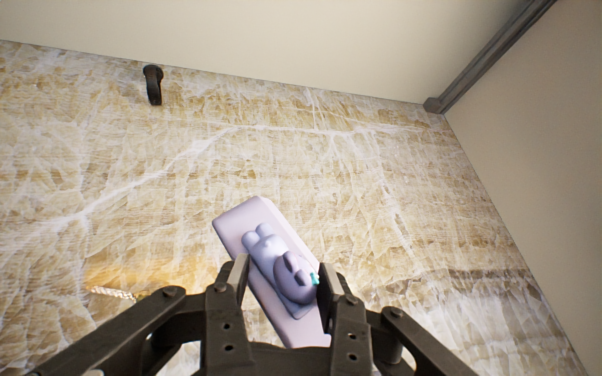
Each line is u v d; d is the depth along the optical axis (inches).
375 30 26.24
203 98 25.48
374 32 26.40
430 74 32.08
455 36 28.07
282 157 24.58
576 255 22.96
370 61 29.27
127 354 3.08
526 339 22.16
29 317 14.05
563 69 24.08
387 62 29.70
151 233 17.92
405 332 3.94
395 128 31.91
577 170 23.01
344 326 3.56
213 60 26.57
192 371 14.85
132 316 3.43
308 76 29.84
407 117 33.85
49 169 18.13
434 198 27.65
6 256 15.07
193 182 20.72
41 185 17.48
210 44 25.13
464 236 26.12
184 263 17.56
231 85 27.52
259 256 5.84
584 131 22.62
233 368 2.55
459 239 25.73
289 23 24.47
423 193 27.56
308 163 25.12
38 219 16.44
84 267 15.87
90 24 22.23
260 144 24.61
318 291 5.95
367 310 4.71
